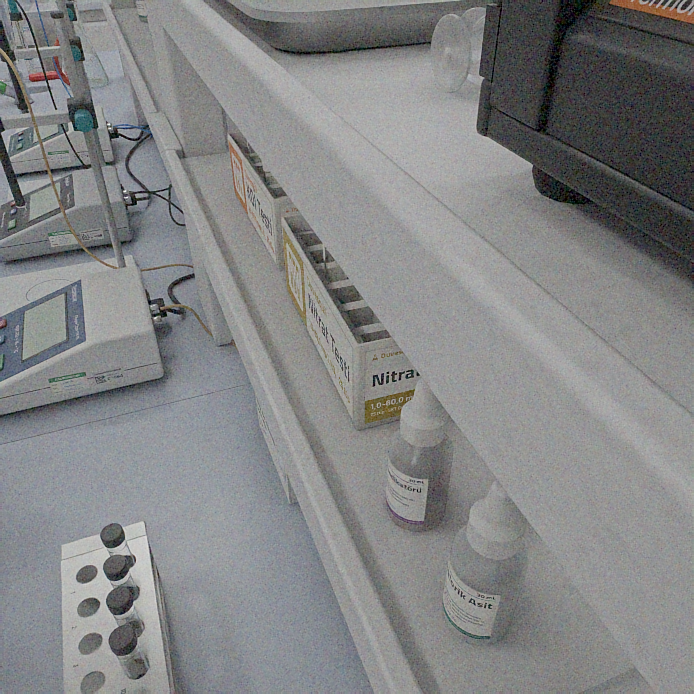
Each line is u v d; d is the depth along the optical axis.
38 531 0.627
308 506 0.316
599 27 0.124
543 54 0.135
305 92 0.196
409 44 0.301
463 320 0.113
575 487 0.091
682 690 0.079
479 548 0.229
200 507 0.649
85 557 0.527
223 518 0.638
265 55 0.236
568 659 0.256
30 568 0.594
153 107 0.809
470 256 0.113
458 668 0.253
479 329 0.108
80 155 1.362
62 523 0.634
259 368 0.387
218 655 0.527
